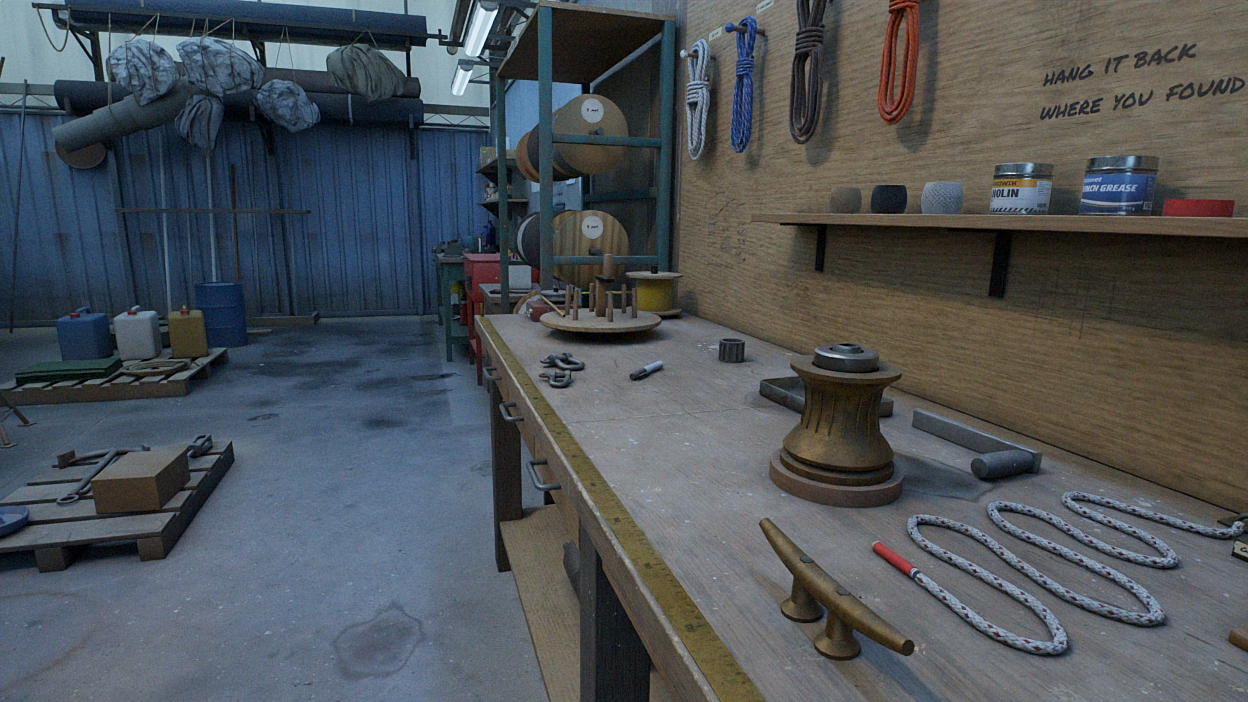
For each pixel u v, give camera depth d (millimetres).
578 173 2564
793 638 509
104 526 2272
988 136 1044
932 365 1191
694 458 892
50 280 6756
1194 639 508
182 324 4819
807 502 758
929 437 993
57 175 6576
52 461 3136
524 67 2956
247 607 2012
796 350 1623
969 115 1077
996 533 686
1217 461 756
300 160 7230
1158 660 483
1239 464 735
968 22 1066
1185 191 774
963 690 453
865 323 1365
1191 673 469
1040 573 589
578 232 2382
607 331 1639
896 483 761
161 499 2424
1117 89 843
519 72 3062
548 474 1208
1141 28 808
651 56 2519
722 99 1927
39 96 6409
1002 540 671
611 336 1751
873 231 1325
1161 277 806
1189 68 760
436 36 6504
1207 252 755
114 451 2905
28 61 6319
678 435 985
